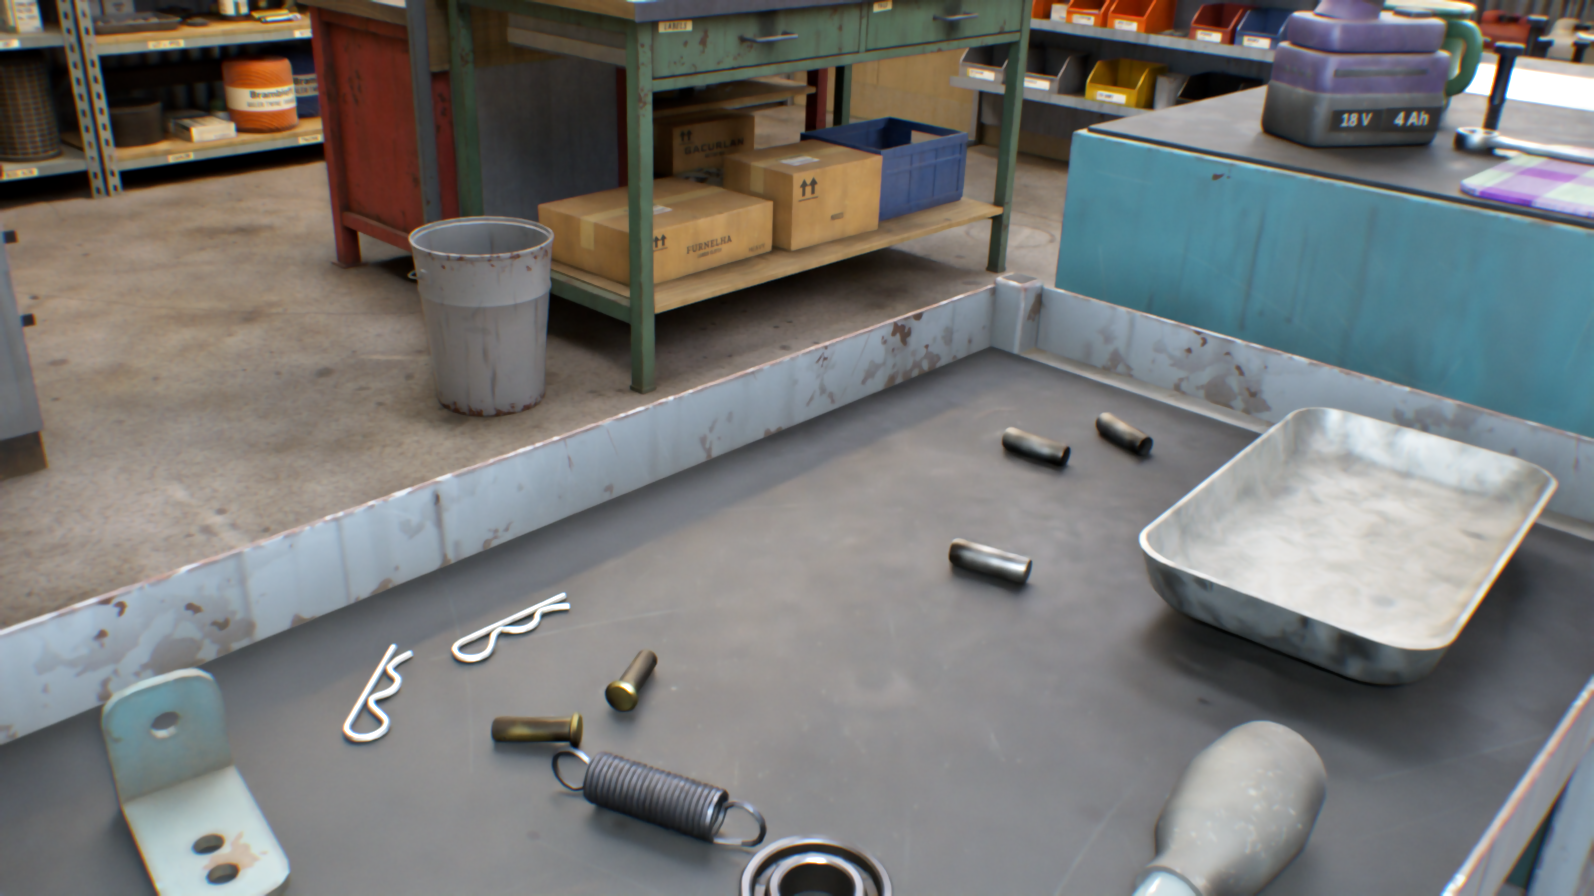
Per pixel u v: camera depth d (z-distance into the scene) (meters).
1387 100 0.962
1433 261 0.859
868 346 0.865
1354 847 0.495
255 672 0.570
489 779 0.512
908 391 0.885
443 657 0.585
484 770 0.517
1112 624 0.629
